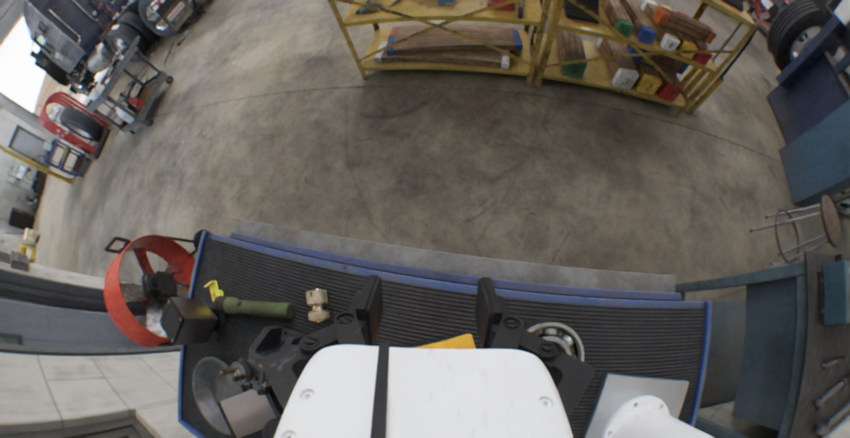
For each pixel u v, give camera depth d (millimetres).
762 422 260
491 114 1589
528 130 1518
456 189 1476
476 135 1559
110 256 1899
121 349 565
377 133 1673
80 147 2588
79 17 2166
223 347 398
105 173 2456
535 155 1463
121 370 472
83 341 723
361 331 121
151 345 953
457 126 1598
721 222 1111
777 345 330
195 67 2580
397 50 1619
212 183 1821
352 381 83
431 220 1445
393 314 378
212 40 2744
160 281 1066
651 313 308
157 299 1096
